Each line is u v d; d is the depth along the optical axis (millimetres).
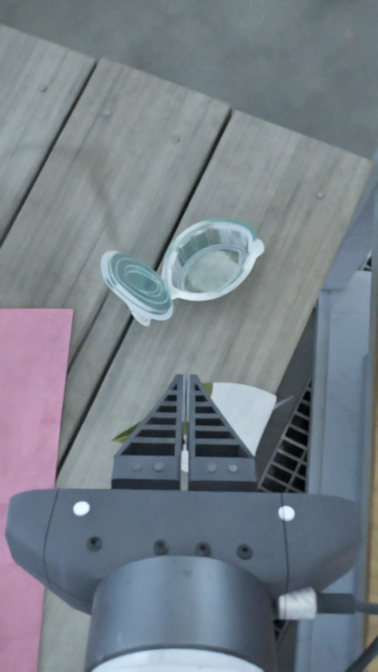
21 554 221
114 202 446
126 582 187
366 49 1174
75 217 447
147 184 447
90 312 432
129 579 187
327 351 932
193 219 438
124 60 1215
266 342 417
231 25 1210
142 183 447
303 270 424
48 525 214
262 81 1180
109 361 429
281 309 420
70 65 471
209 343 420
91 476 410
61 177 454
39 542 210
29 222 449
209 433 261
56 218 448
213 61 1198
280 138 444
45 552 209
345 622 847
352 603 206
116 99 462
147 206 443
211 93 1185
